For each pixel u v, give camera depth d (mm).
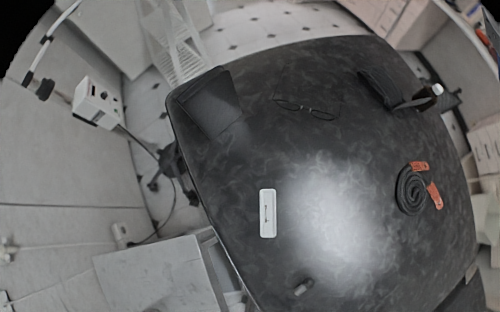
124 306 340
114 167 853
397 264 356
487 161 662
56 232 348
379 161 364
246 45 1123
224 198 366
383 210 360
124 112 1109
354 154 364
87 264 452
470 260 358
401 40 874
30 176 250
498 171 568
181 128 372
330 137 366
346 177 363
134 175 1055
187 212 1081
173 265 344
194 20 969
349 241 359
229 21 1137
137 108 1108
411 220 359
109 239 638
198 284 343
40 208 290
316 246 359
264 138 367
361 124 367
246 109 369
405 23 680
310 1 1152
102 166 741
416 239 358
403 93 372
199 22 1021
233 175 366
